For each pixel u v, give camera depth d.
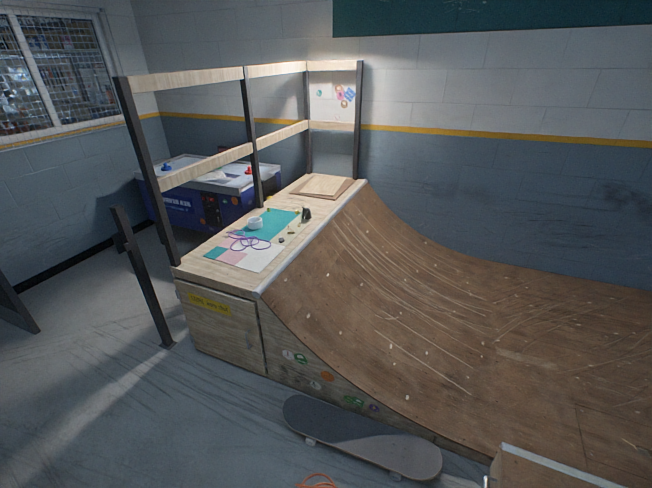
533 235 2.670
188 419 1.815
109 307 2.637
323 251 2.148
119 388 1.993
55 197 2.913
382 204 3.019
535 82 2.192
